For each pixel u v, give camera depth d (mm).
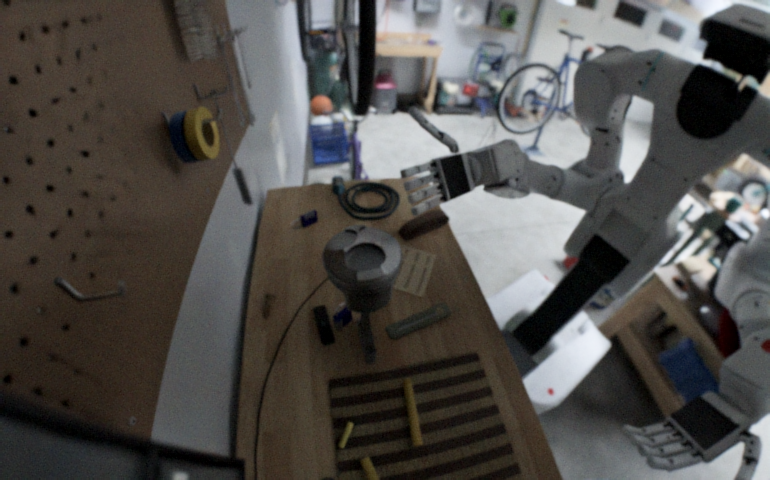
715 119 318
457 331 578
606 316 1556
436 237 773
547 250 1949
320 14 2871
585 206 621
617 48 470
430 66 3576
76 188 173
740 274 399
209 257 476
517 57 3317
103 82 197
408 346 552
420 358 535
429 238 769
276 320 577
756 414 209
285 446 409
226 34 505
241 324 590
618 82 447
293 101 1864
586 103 531
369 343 474
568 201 634
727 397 246
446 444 420
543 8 3072
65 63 151
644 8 3068
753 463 169
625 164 3125
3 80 103
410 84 3724
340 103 3323
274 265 680
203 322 420
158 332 268
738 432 209
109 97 207
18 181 121
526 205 2318
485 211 2226
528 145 3182
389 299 360
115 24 200
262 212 888
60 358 141
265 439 413
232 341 525
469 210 2224
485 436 428
